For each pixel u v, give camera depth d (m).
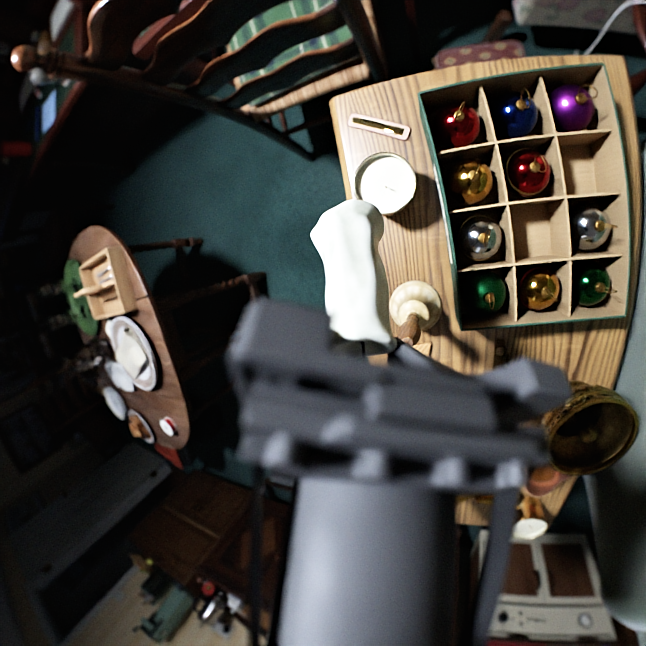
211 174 1.210
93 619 1.142
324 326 0.057
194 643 1.102
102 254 0.622
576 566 0.809
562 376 0.059
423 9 0.561
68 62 0.195
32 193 1.056
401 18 0.607
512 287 0.280
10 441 2.743
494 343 0.357
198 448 1.695
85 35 0.378
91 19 0.144
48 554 1.534
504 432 0.055
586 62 0.153
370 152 0.327
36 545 1.581
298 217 1.127
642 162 0.200
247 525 1.592
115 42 0.196
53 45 0.418
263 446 0.055
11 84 0.551
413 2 0.401
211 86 0.391
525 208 0.269
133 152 1.362
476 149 0.239
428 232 0.341
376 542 0.052
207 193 1.264
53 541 1.682
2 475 2.332
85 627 1.068
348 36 0.380
